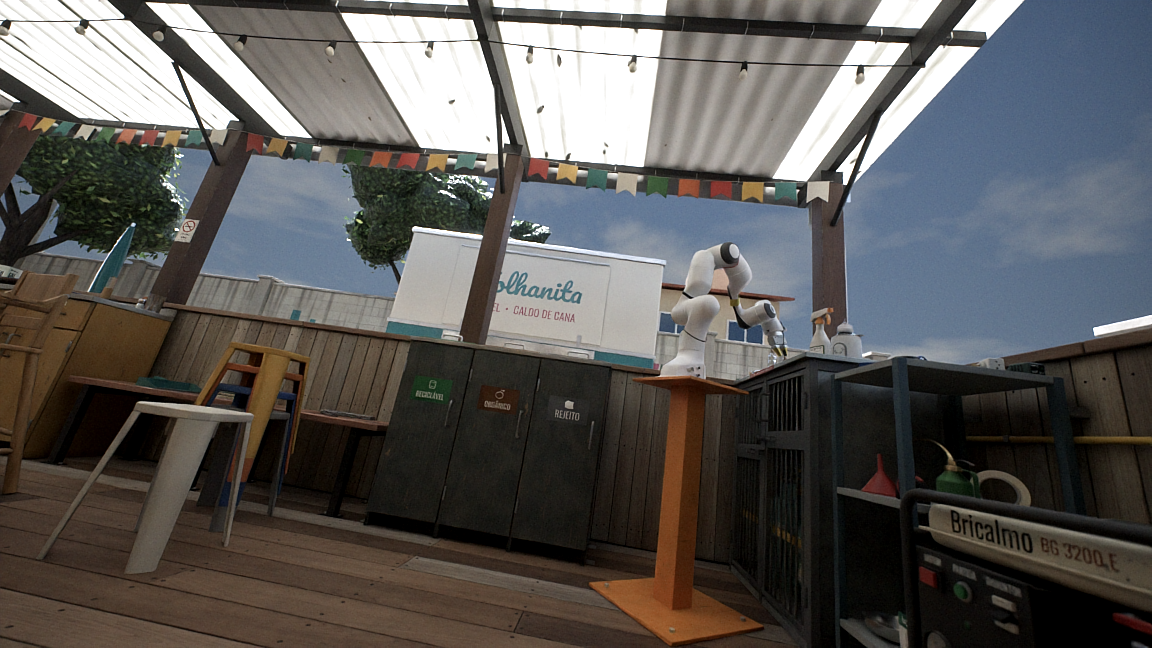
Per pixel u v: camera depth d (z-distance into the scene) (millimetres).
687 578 1463
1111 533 553
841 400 1389
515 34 2394
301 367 1958
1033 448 1167
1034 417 1175
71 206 8226
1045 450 1136
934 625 827
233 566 1254
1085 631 646
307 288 8823
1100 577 579
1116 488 968
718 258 1840
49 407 2152
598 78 2587
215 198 3003
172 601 1015
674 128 2842
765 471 1758
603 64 2465
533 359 2010
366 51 2638
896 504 1043
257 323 2677
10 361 2202
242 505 1874
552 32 2316
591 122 2936
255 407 1642
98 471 1198
